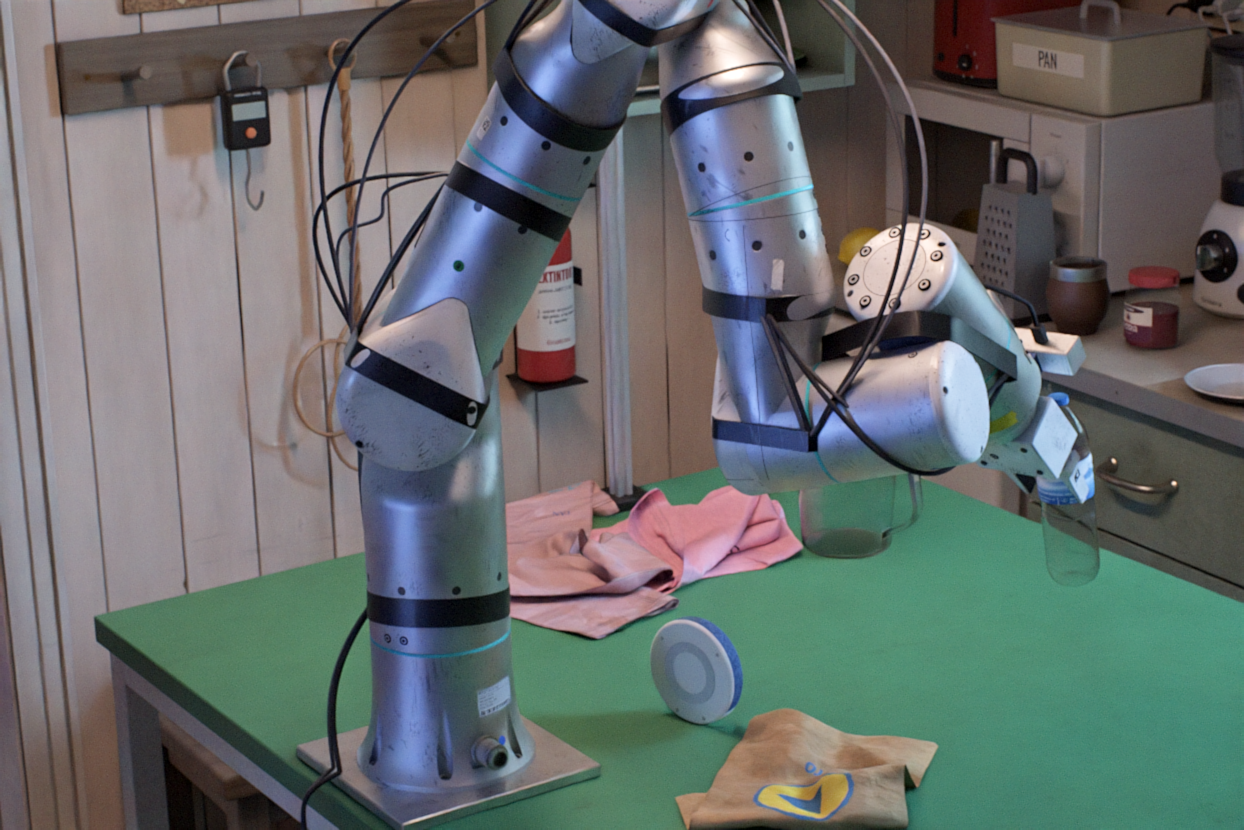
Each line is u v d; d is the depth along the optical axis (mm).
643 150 3716
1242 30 3673
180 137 3344
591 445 3791
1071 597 2693
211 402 3457
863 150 3921
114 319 3357
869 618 2653
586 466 3795
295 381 3440
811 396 2078
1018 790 2261
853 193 3931
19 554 3349
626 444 2988
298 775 2341
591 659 2569
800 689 2484
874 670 2523
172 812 3475
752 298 2068
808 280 2078
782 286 2070
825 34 3586
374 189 3508
